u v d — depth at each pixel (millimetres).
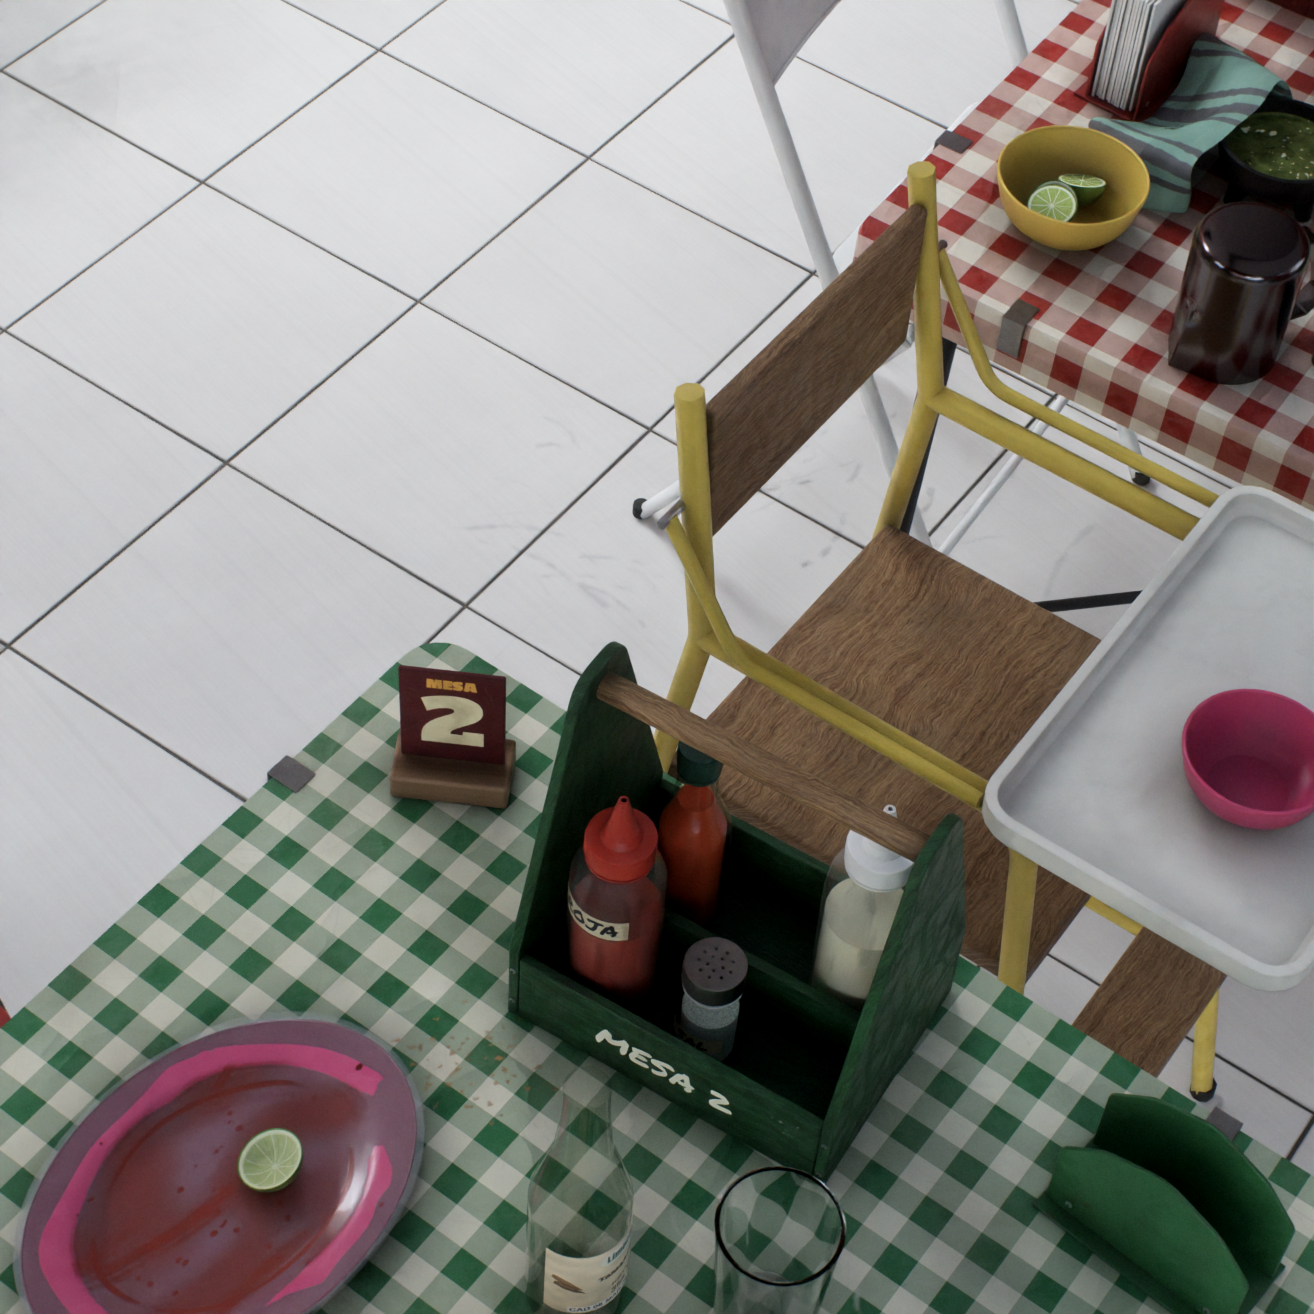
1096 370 2101
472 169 3340
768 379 1807
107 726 2740
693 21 3561
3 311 3128
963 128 2271
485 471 3003
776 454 1890
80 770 2702
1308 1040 2572
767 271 3247
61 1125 1608
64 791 2683
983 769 2026
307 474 2985
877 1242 1586
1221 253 2006
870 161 3394
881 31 3569
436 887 1735
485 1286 1554
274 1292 1531
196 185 3294
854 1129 1614
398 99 3421
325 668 2805
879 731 1828
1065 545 2978
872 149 3409
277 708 2767
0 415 3018
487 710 1732
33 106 3373
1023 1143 1635
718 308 3200
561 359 3127
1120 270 2164
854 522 2984
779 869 1707
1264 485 2071
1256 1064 2551
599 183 3337
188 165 3315
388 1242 1569
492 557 2920
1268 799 1789
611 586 2902
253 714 2760
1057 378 2129
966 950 1929
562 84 3459
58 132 3343
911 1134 1635
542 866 1587
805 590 2914
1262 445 2049
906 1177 1616
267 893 1725
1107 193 2205
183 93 3405
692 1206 1595
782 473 3027
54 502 2937
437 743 1763
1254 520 1961
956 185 2222
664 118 3426
